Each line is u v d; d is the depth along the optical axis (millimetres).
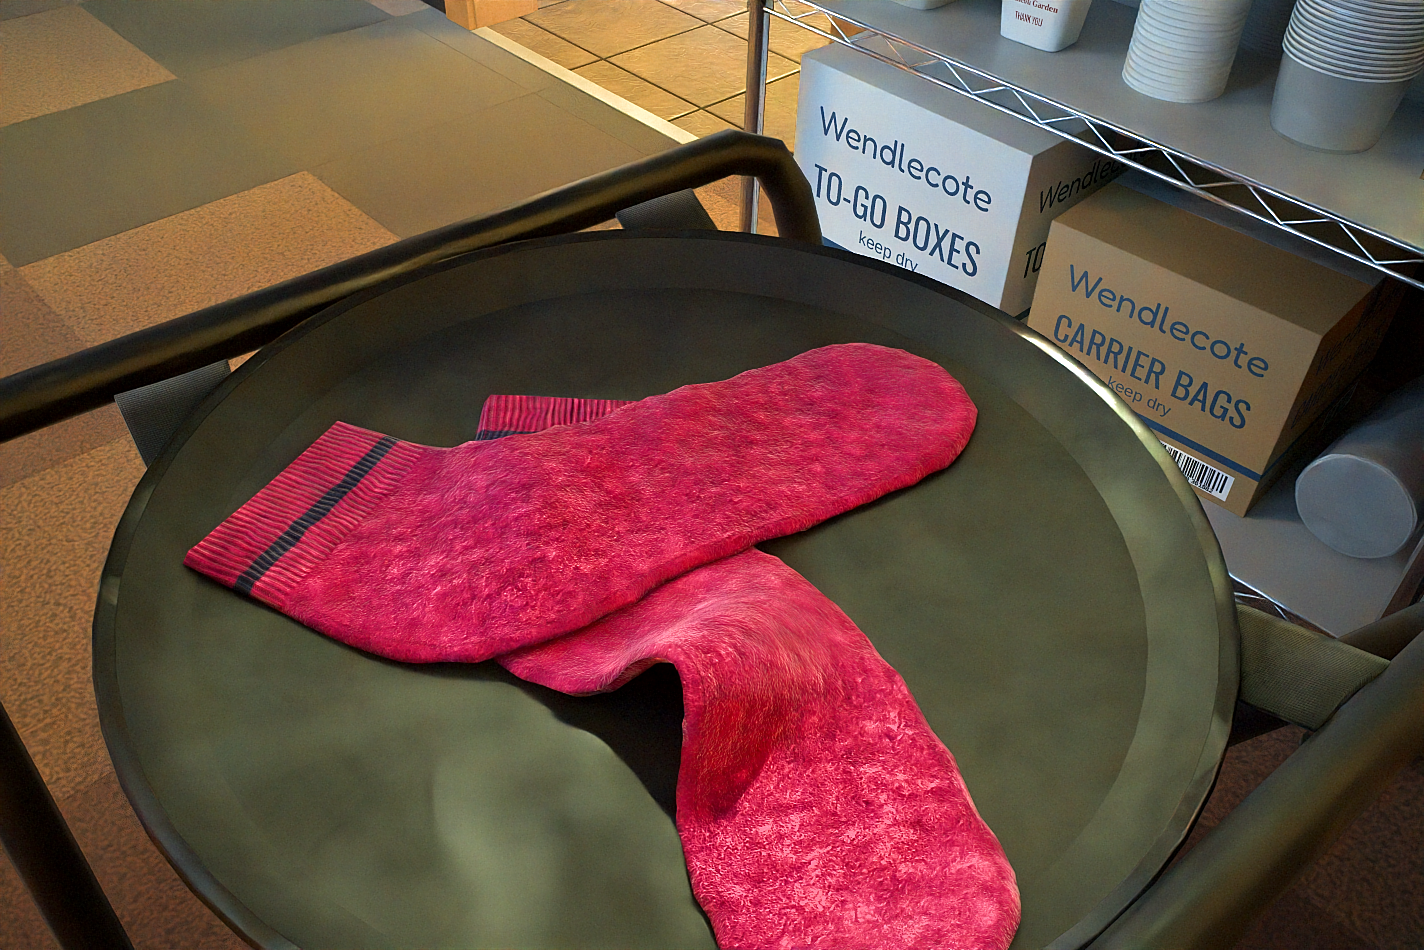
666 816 334
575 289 518
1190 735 348
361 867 320
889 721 354
